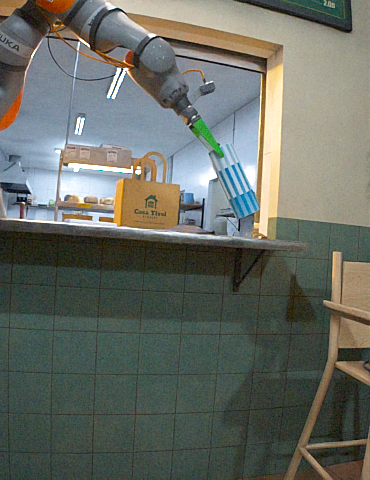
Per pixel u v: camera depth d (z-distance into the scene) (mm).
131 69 1179
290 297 1707
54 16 1219
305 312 1727
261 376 1675
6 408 1411
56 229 1221
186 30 1646
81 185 13757
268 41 1680
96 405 1499
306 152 1726
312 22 1741
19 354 1426
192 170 8627
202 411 1609
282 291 1697
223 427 1633
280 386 1699
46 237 1452
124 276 1527
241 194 1221
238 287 1637
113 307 1516
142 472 1544
